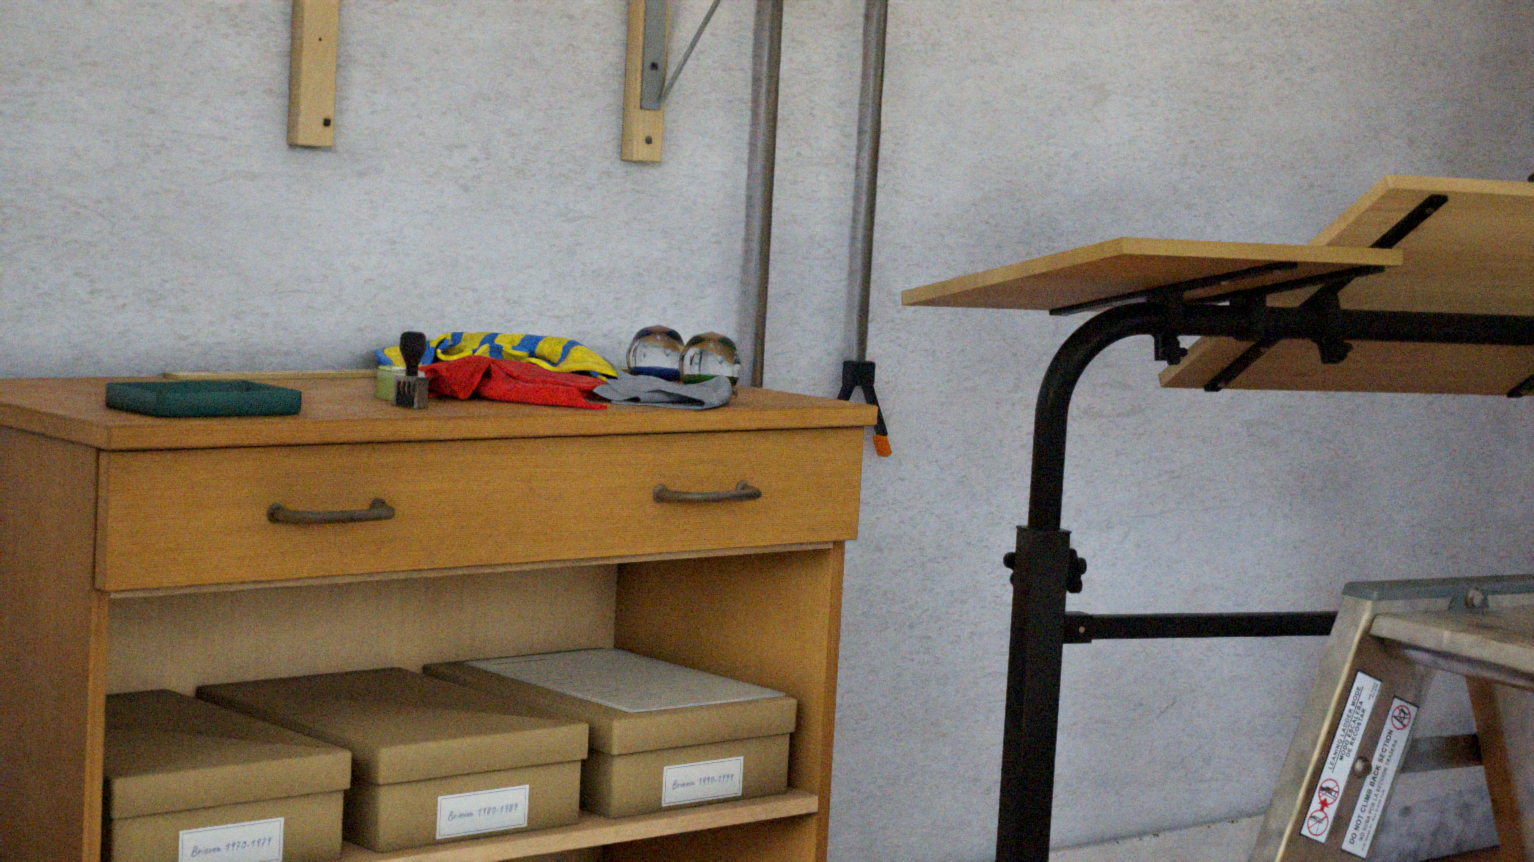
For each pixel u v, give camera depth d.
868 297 3.583
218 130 2.993
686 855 3.300
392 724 2.873
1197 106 4.024
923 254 3.698
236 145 3.009
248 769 2.665
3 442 2.626
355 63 3.095
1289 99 4.157
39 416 2.563
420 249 3.178
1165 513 4.075
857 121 3.595
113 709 2.869
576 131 3.304
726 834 3.248
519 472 2.788
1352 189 4.279
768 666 3.189
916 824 3.805
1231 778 4.241
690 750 3.033
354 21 3.089
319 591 3.105
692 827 3.016
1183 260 2.643
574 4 3.282
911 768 3.787
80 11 2.874
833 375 3.616
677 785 3.026
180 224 2.975
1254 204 4.131
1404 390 3.231
